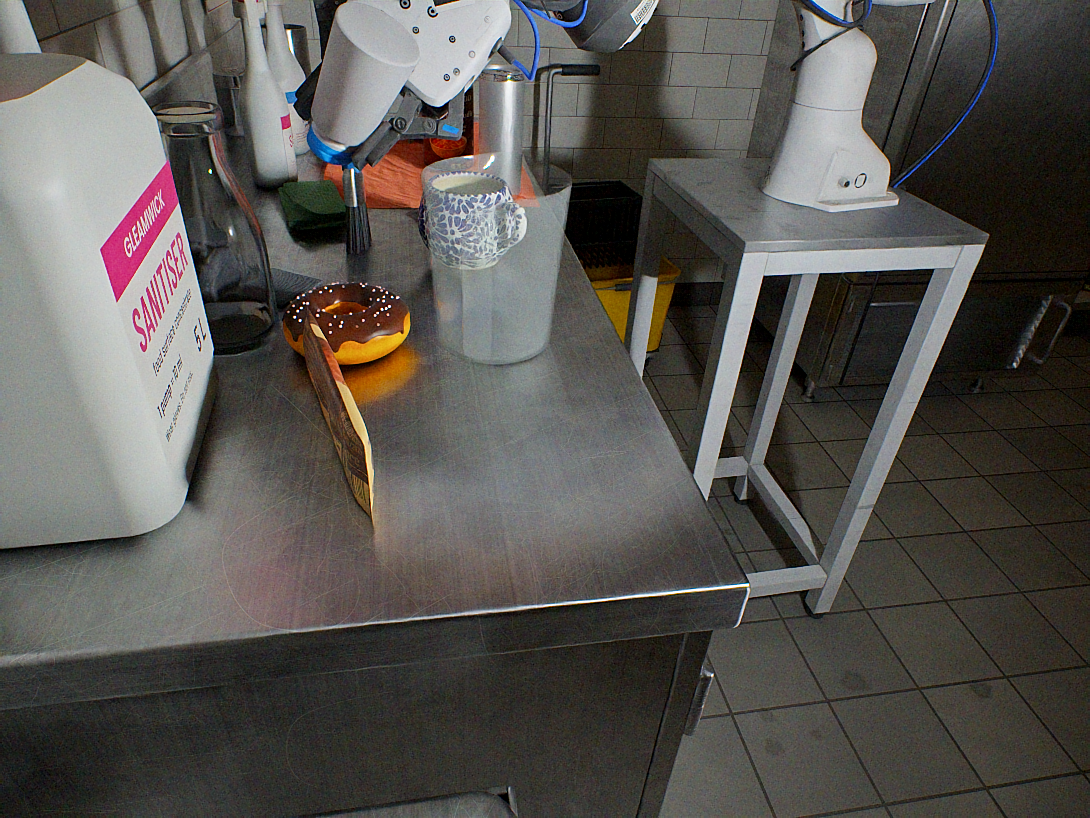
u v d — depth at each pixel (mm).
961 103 1686
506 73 863
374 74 490
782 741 1315
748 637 1505
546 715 467
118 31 890
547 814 544
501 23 549
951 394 2369
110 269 347
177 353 445
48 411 359
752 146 2448
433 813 356
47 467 376
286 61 1016
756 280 1021
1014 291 2035
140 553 412
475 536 438
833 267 1040
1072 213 1917
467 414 544
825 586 1491
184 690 392
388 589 400
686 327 2660
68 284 329
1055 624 1581
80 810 438
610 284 2107
